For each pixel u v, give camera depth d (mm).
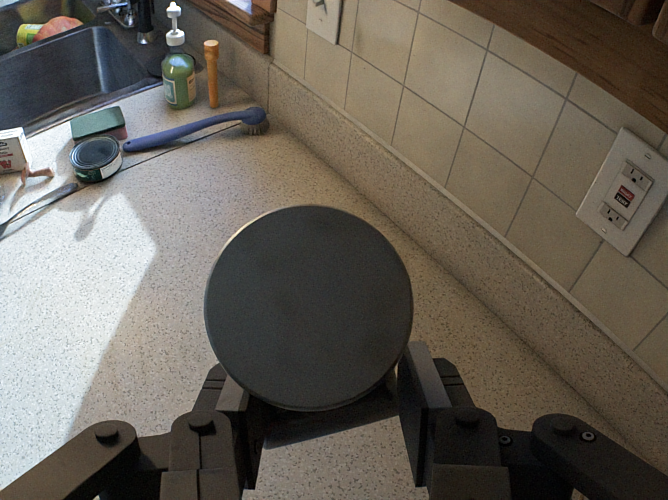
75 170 713
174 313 593
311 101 761
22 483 70
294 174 781
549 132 473
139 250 651
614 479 73
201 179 754
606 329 511
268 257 97
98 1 1206
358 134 705
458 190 614
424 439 104
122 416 497
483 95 519
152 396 518
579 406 559
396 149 674
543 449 86
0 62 974
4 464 432
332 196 756
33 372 511
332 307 95
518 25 138
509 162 532
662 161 380
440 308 639
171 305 600
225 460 83
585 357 538
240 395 108
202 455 84
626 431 523
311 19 680
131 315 583
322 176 784
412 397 114
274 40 805
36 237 644
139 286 613
